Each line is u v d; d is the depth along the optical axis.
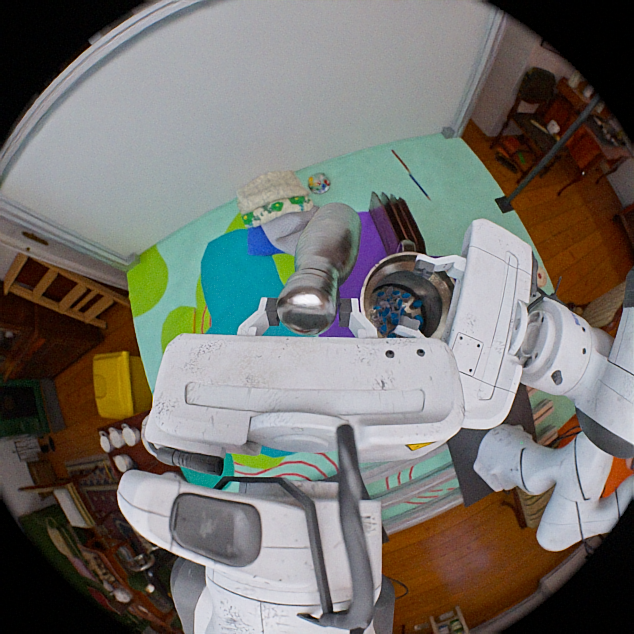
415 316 0.631
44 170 0.271
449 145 0.722
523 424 0.541
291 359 0.154
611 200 1.331
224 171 0.634
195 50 0.252
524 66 0.673
